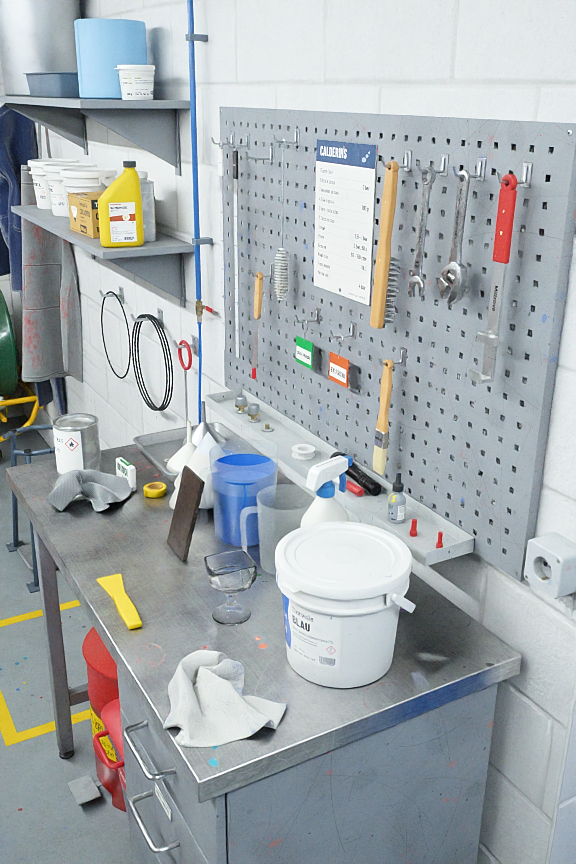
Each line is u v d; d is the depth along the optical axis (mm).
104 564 1718
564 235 1220
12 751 2481
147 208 2423
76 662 2869
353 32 1608
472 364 1439
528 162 1254
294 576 1311
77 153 3246
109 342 3305
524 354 1329
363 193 1622
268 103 1929
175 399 2779
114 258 2419
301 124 1779
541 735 1485
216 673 1351
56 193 2890
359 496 1715
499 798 1622
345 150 1650
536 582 1348
